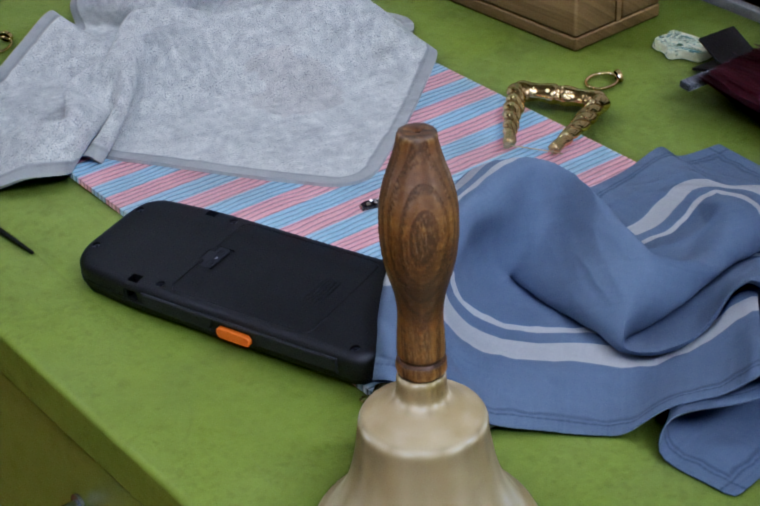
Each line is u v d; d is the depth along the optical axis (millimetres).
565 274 712
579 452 649
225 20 920
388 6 1016
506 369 685
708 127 872
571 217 724
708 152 847
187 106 892
